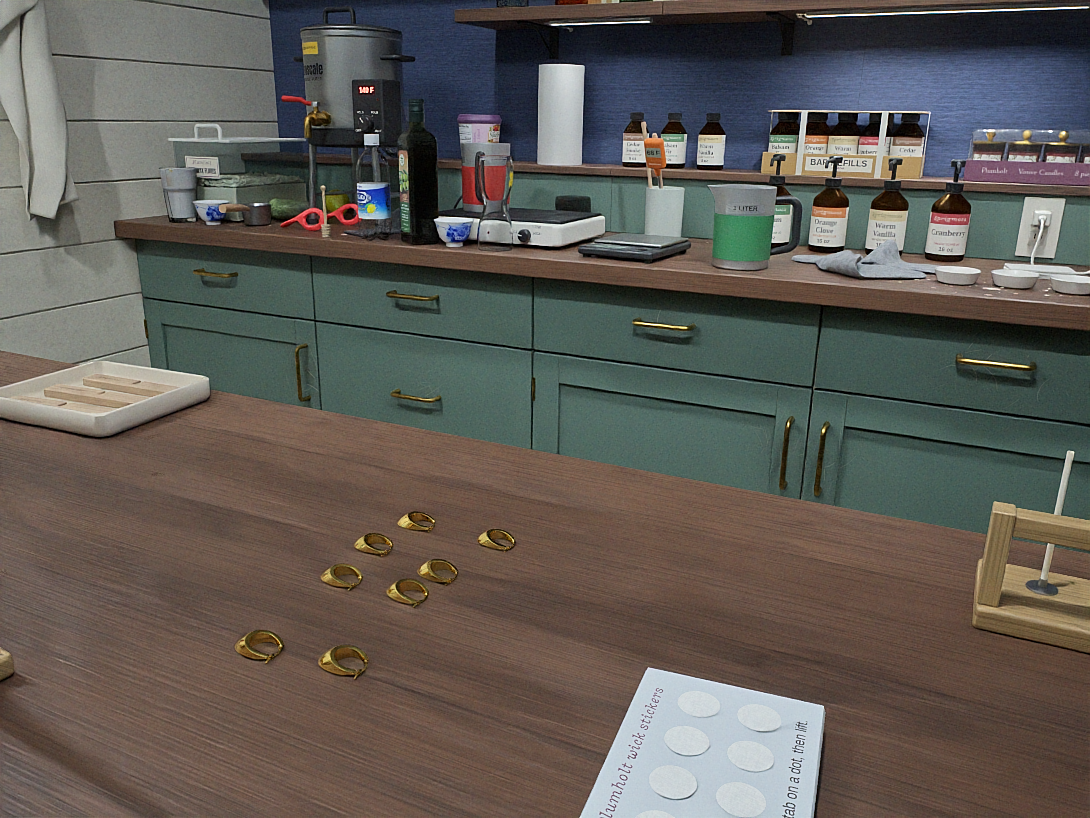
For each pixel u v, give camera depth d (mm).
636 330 1753
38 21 1898
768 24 2015
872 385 1584
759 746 337
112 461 638
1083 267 1724
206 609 449
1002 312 1410
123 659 407
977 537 541
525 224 1840
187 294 2266
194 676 396
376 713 373
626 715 354
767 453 1713
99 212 2195
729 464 1753
